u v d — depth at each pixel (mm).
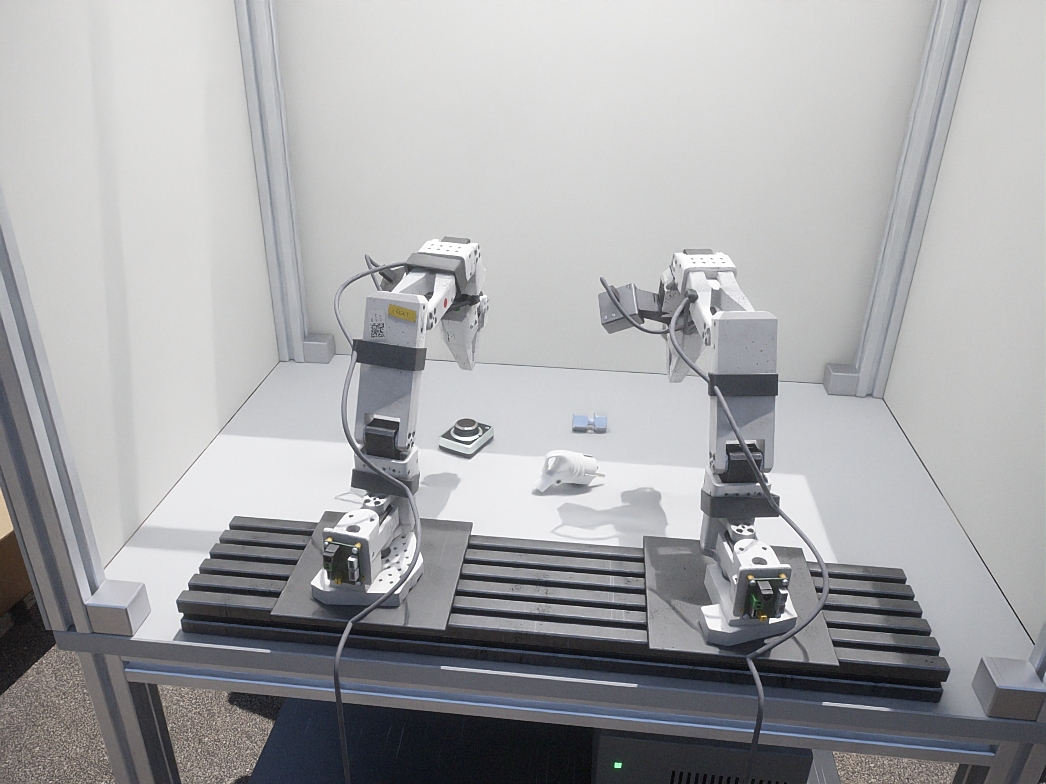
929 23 1036
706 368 1280
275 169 1171
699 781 1065
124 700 829
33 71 709
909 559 895
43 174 730
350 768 1285
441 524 861
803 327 1233
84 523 755
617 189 1171
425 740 1334
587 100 1122
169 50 926
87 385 813
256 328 1214
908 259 1131
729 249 1192
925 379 1078
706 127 1121
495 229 1217
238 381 1163
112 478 867
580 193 1179
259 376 1236
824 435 1130
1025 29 875
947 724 713
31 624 1878
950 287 1020
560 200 1187
